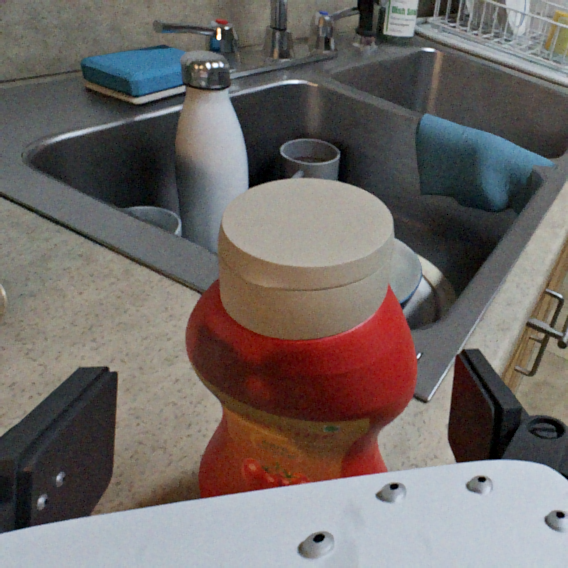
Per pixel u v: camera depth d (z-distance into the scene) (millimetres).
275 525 67
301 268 134
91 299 313
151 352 293
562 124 1058
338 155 718
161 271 344
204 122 493
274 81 686
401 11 1001
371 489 77
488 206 691
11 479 82
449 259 729
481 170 675
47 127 454
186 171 509
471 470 86
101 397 109
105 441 114
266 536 64
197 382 284
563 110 1045
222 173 521
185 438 256
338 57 849
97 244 354
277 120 713
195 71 470
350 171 780
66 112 483
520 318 404
